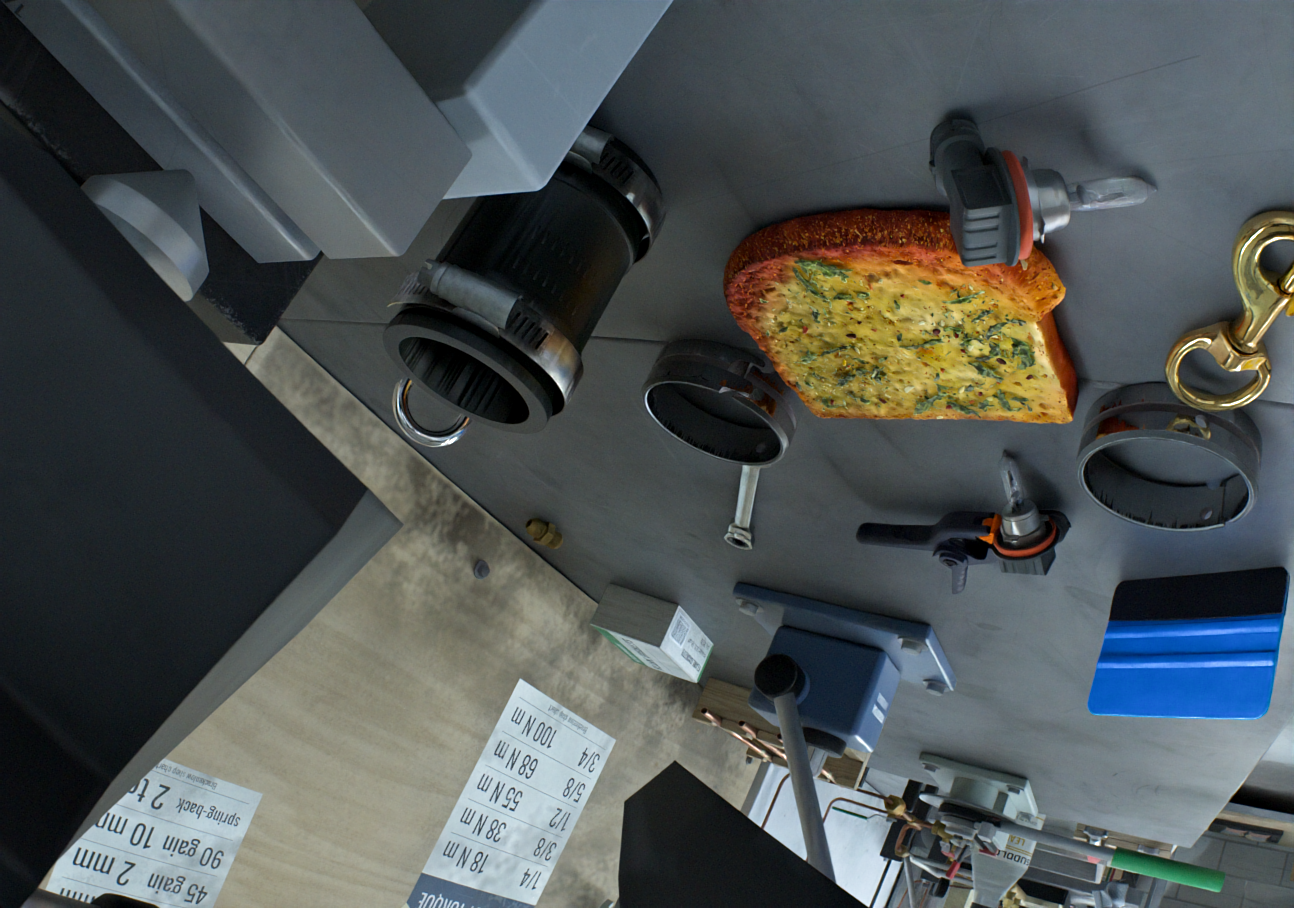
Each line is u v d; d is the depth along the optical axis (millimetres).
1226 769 612
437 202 145
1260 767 3289
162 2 101
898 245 261
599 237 287
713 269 339
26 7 114
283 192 136
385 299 494
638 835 112
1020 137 220
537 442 594
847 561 547
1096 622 469
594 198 285
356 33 126
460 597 793
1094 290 255
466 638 805
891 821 1317
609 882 1044
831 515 495
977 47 201
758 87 247
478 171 158
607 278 293
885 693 647
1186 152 195
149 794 547
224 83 114
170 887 559
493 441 632
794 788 580
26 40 123
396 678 739
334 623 681
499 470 688
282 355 619
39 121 128
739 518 545
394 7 189
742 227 309
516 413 302
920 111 229
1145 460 318
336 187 129
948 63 210
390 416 690
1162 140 196
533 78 149
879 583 557
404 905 762
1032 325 264
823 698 635
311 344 622
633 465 556
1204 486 308
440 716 786
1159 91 185
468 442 660
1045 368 279
